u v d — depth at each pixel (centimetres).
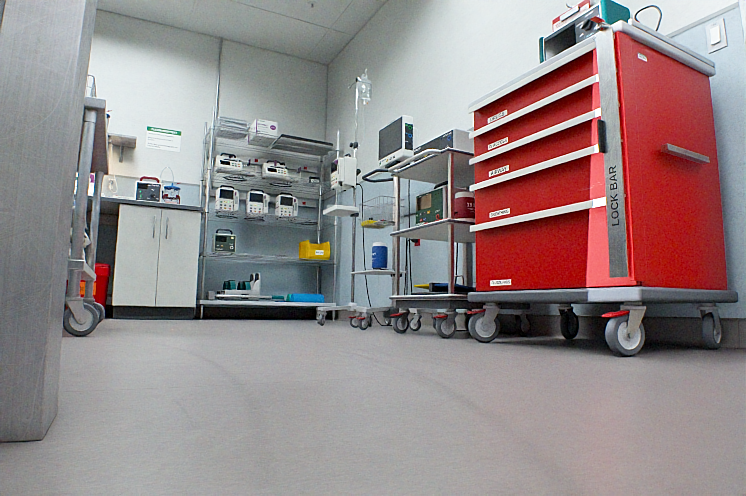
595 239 143.6
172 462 39.3
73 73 47.8
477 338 184.8
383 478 37.0
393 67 393.1
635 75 140.9
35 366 43.8
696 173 151.9
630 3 204.0
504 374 96.8
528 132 171.2
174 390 72.3
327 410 61.3
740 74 163.1
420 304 228.1
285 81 501.2
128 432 47.9
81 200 175.7
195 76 457.5
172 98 445.4
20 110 45.2
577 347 165.5
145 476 35.7
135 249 358.9
